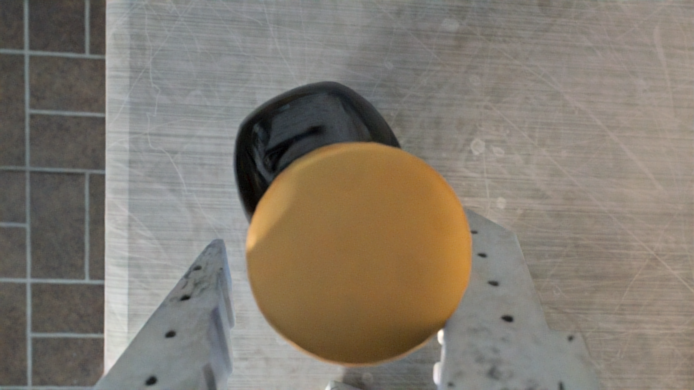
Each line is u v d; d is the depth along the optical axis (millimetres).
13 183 1044
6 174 1041
